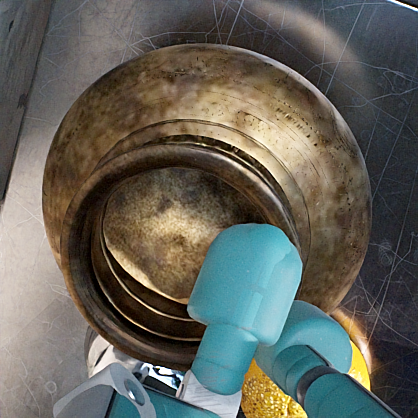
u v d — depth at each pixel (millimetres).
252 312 214
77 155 400
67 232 371
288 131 381
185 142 378
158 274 476
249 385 495
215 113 380
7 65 490
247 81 382
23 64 519
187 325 401
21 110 550
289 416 488
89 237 377
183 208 484
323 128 386
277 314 218
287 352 239
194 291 223
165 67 388
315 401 214
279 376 238
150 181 478
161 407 183
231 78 382
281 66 393
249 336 214
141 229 478
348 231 397
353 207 395
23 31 495
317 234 391
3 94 502
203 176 478
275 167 380
